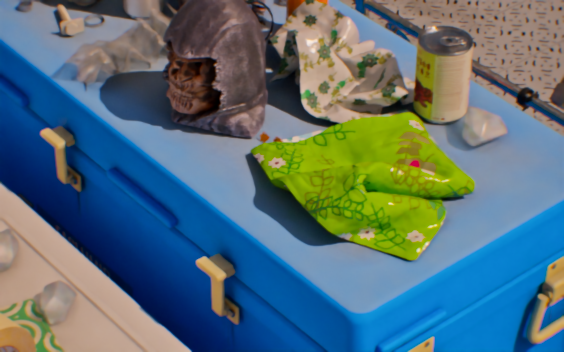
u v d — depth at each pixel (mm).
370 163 1941
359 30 2346
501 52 3392
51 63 2269
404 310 1883
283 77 2215
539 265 2055
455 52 2089
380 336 1875
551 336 2181
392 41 2322
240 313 2060
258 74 2105
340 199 1917
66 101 2217
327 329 1890
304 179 1960
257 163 2075
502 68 3343
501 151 2101
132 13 2360
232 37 2056
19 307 2077
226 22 2052
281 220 1979
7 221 2228
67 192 2345
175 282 2175
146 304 2276
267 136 2118
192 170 2062
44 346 2017
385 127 2099
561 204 2019
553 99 2328
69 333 2045
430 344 1959
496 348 2092
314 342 1933
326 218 1918
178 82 2093
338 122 2153
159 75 2244
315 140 2098
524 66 3348
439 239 1950
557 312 2159
